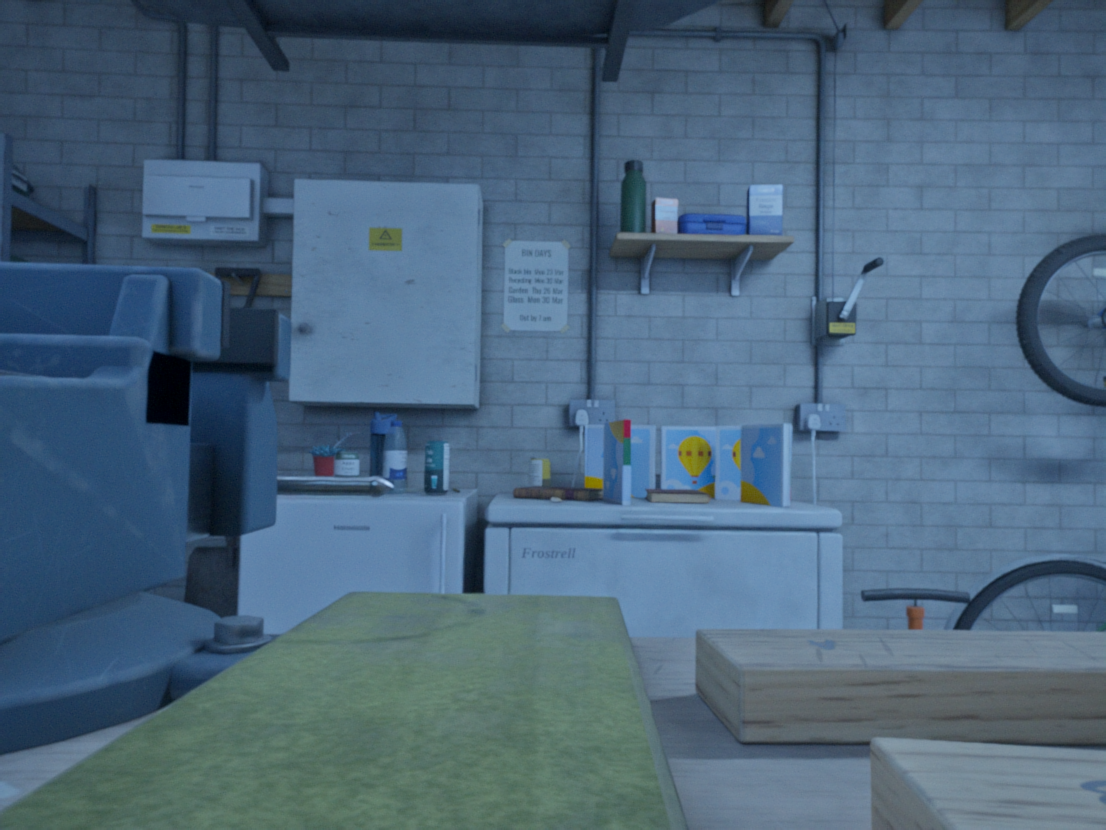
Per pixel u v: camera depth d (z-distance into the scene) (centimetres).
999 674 20.8
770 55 277.2
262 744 14.6
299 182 250.4
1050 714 20.8
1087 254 245.3
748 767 18.8
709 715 22.5
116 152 270.3
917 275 275.4
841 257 275.0
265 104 272.2
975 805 12.5
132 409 26.9
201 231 261.4
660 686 25.1
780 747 20.1
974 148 277.6
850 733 20.4
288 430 268.0
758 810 16.6
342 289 249.4
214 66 270.3
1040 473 273.8
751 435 226.3
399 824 11.5
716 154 275.4
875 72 277.8
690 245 254.9
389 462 225.6
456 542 205.4
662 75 276.0
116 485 26.0
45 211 242.3
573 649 22.1
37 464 21.9
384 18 181.9
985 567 272.0
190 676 22.7
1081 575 236.7
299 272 249.3
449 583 205.0
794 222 275.1
